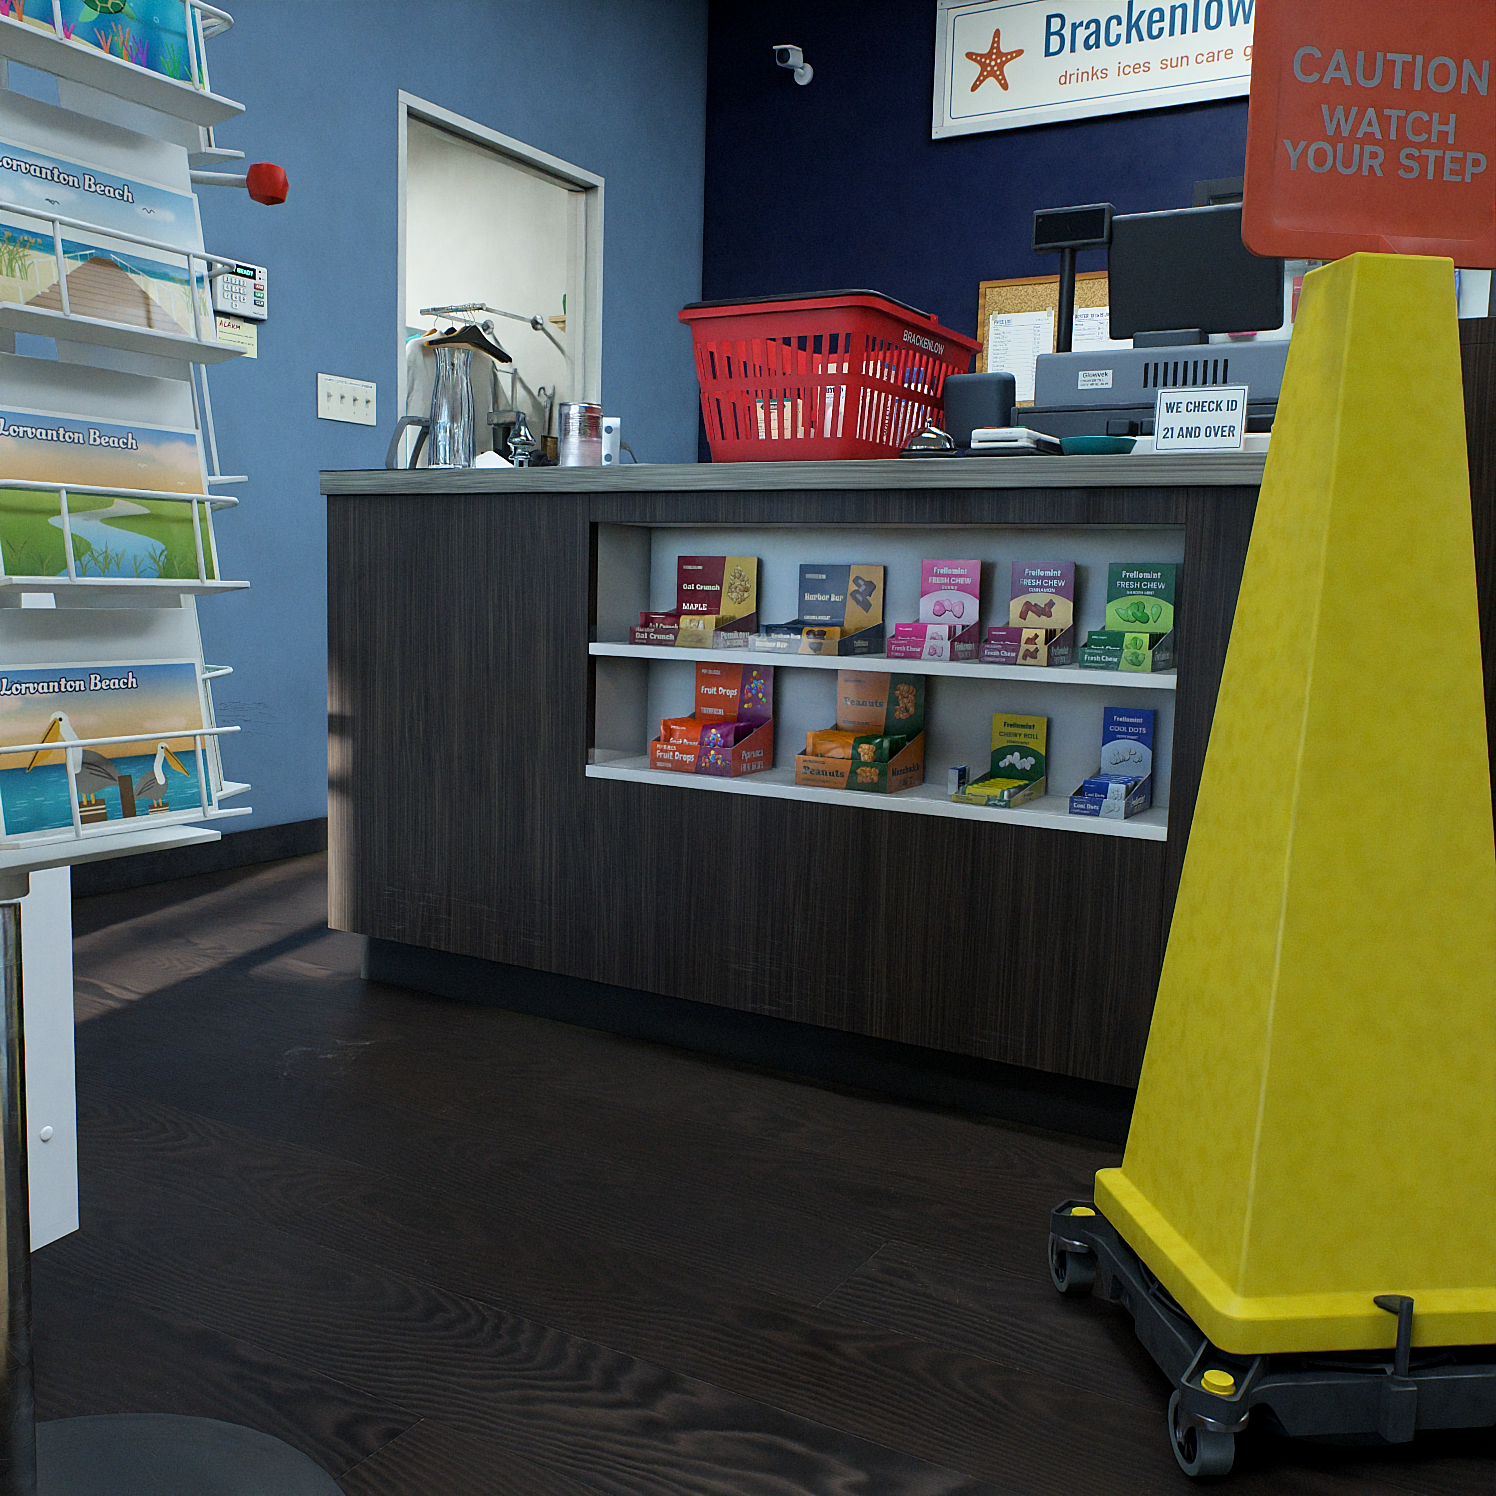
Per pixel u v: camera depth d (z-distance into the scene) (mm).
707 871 2196
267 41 3508
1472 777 1242
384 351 3924
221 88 3404
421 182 5892
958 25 4679
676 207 5082
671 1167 1839
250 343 3534
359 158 3792
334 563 2541
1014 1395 1340
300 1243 1604
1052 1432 1283
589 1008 2396
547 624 2313
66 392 865
